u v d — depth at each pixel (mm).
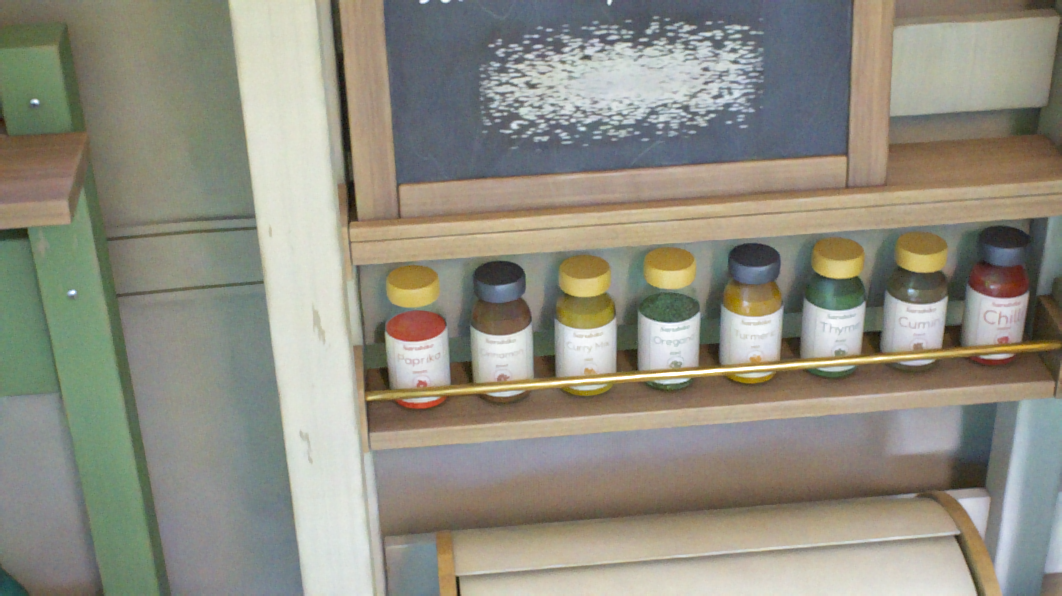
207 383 1365
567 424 1209
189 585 1470
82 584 1461
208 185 1257
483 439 1209
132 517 1315
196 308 1326
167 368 1352
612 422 1212
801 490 1481
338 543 1065
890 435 1470
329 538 1062
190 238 1277
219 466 1408
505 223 1110
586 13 1081
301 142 917
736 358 1224
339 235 962
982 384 1230
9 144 1124
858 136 1125
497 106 1100
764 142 1126
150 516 1339
